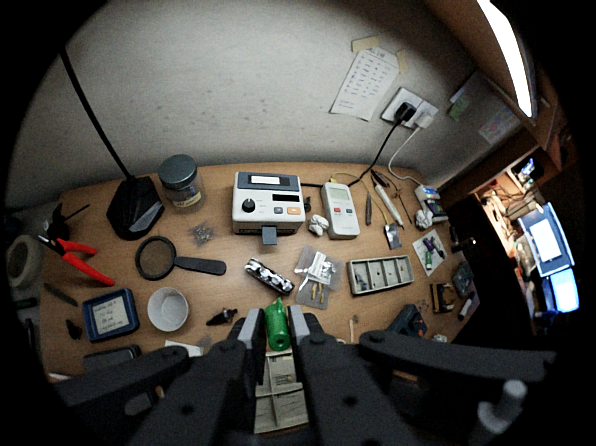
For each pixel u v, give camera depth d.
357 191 0.416
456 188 0.905
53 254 0.158
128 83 0.146
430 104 0.310
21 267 0.121
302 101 0.277
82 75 0.097
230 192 0.319
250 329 0.063
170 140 0.263
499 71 0.131
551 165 0.543
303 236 0.322
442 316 0.332
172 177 0.209
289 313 0.079
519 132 0.469
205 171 0.323
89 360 0.115
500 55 0.091
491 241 1.269
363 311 0.290
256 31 0.153
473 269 1.564
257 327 0.065
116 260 0.206
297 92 0.258
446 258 0.423
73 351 0.119
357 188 0.421
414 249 0.393
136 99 0.171
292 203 0.276
